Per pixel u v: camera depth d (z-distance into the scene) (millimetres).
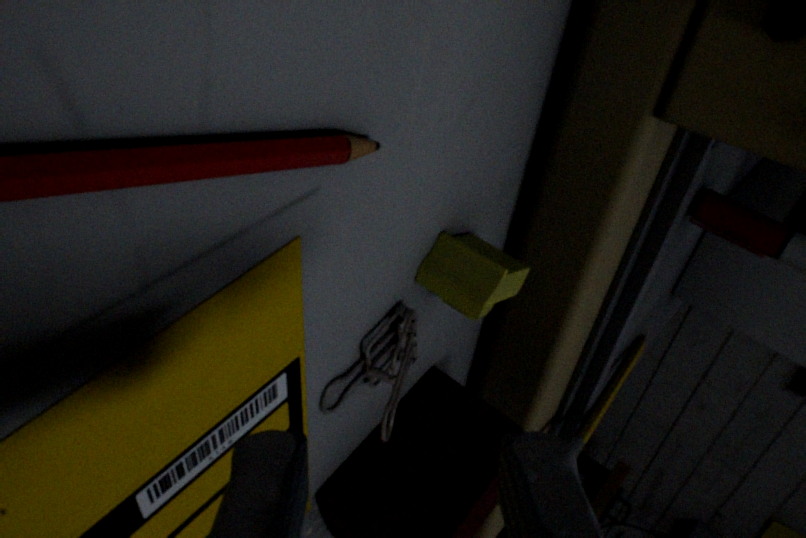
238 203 157
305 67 152
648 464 2174
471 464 290
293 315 199
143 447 173
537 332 324
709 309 507
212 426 194
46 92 108
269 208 167
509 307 328
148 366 159
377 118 184
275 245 176
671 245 397
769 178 535
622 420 2152
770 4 203
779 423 1813
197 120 135
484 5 198
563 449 132
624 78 241
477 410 305
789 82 210
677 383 1957
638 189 274
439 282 249
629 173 258
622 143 253
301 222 180
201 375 178
